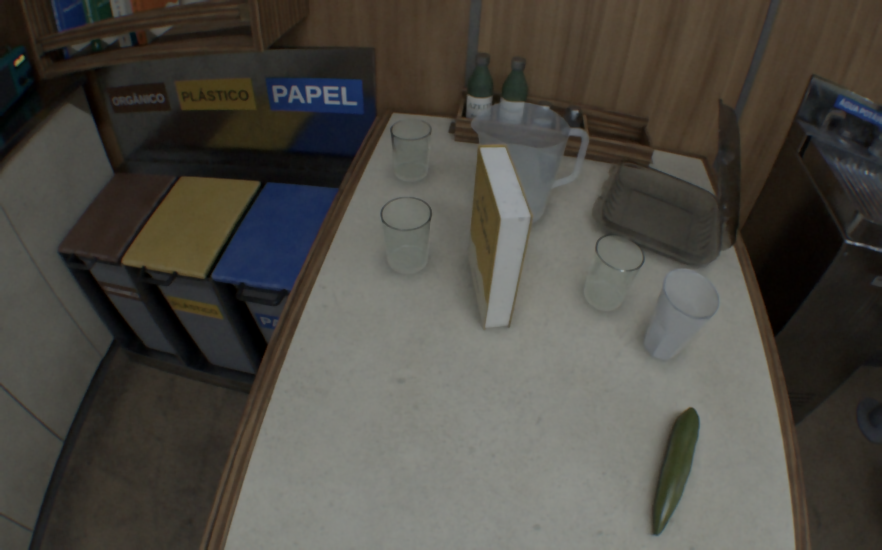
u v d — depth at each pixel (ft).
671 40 2.818
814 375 3.418
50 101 2.818
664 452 1.865
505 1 2.813
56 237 3.327
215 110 3.580
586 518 1.675
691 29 2.725
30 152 2.790
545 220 2.763
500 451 1.854
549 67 3.131
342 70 3.262
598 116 3.277
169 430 4.123
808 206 2.823
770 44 2.646
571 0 2.741
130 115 3.635
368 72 3.261
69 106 3.155
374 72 3.262
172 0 2.702
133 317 4.095
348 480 1.726
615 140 3.080
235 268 3.176
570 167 3.131
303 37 3.116
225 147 3.867
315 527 1.585
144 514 3.491
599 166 3.169
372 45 3.142
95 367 4.046
